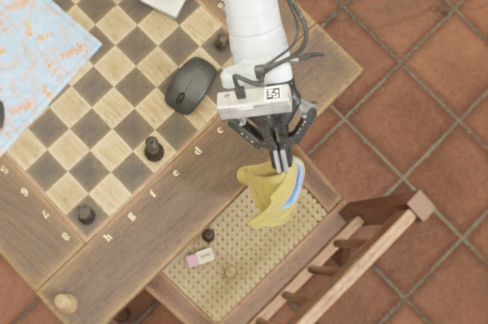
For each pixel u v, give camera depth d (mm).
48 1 1873
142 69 1848
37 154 1817
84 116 1830
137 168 1812
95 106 1834
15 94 1838
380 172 2568
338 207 2080
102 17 1867
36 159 1815
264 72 1347
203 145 1820
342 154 2577
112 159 1815
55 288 1770
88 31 1862
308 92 1839
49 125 1827
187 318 2036
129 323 2493
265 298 2044
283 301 1907
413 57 2628
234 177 1809
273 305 1904
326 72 1847
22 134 1824
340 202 2083
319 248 2063
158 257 1781
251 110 1326
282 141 1473
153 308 2500
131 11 1870
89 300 1766
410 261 2523
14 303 2502
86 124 1828
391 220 1649
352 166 2571
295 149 2104
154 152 1783
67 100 1836
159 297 2044
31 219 1793
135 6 1872
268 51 1383
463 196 2556
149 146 1738
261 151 1818
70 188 1805
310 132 2588
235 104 1322
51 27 1863
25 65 1848
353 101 2604
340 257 2420
